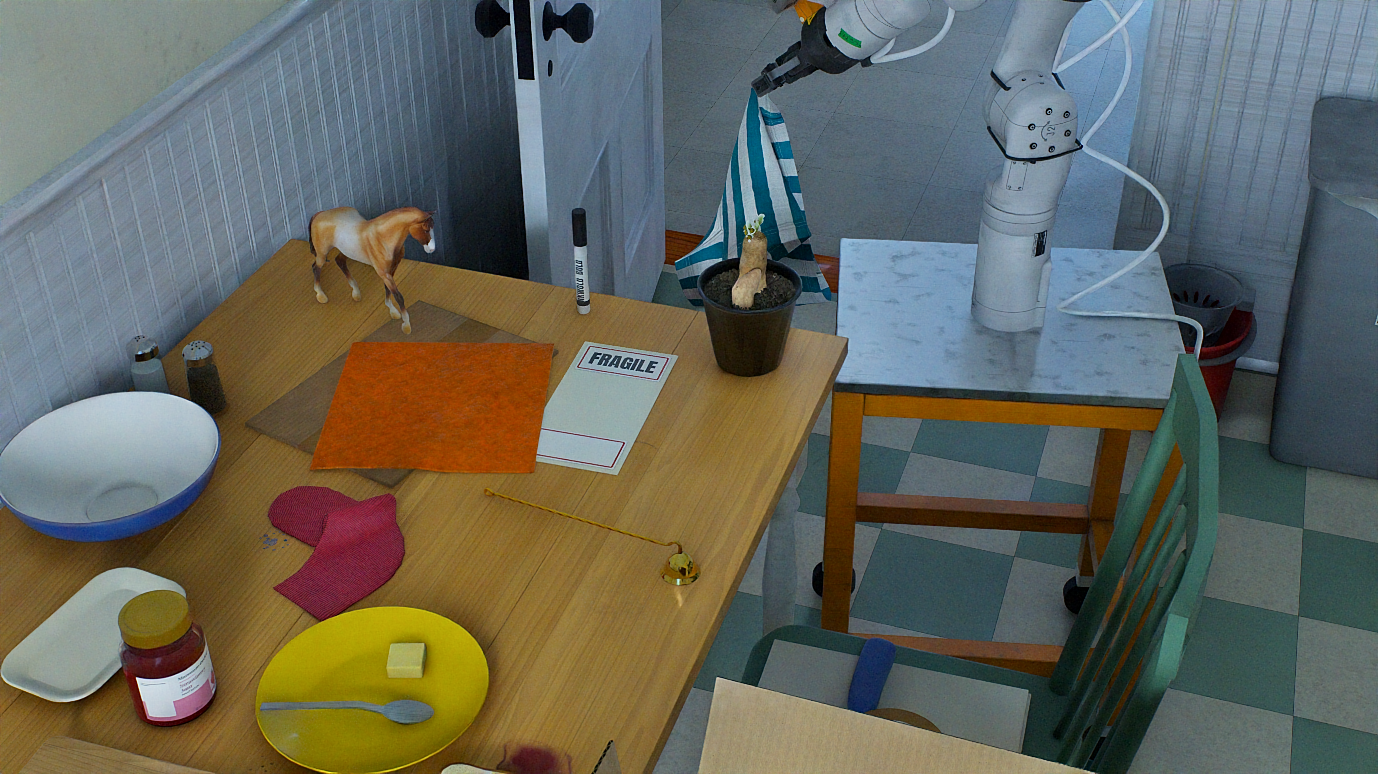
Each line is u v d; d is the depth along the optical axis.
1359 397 2.815
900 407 2.027
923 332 2.100
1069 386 2.000
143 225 1.864
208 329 1.953
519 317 1.971
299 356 1.905
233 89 1.984
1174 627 1.324
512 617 1.543
